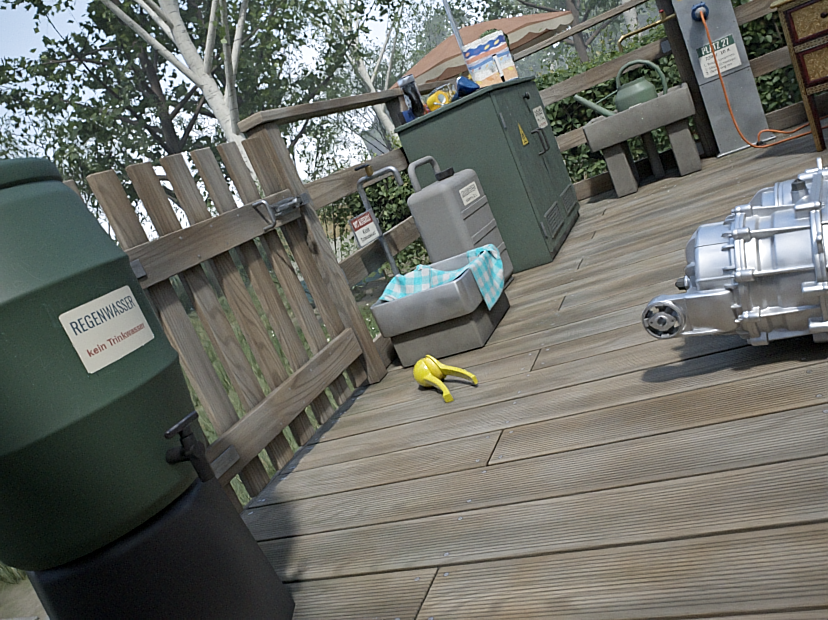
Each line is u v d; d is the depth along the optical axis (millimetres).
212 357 6742
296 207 2008
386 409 1908
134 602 921
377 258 2438
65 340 859
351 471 1597
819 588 755
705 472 1044
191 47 9360
